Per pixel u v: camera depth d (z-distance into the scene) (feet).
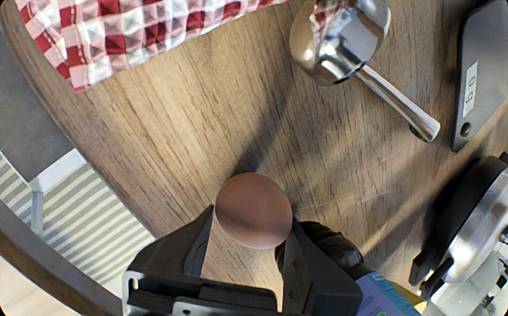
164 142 0.569
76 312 0.489
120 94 0.487
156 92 0.516
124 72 0.473
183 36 0.402
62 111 0.450
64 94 0.440
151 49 0.387
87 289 0.587
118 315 0.639
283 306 0.559
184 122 0.569
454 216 1.248
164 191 0.622
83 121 0.476
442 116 1.020
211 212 0.608
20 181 3.189
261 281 0.960
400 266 1.595
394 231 1.283
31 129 2.299
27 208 3.384
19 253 0.419
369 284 0.582
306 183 0.820
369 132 0.846
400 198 1.149
